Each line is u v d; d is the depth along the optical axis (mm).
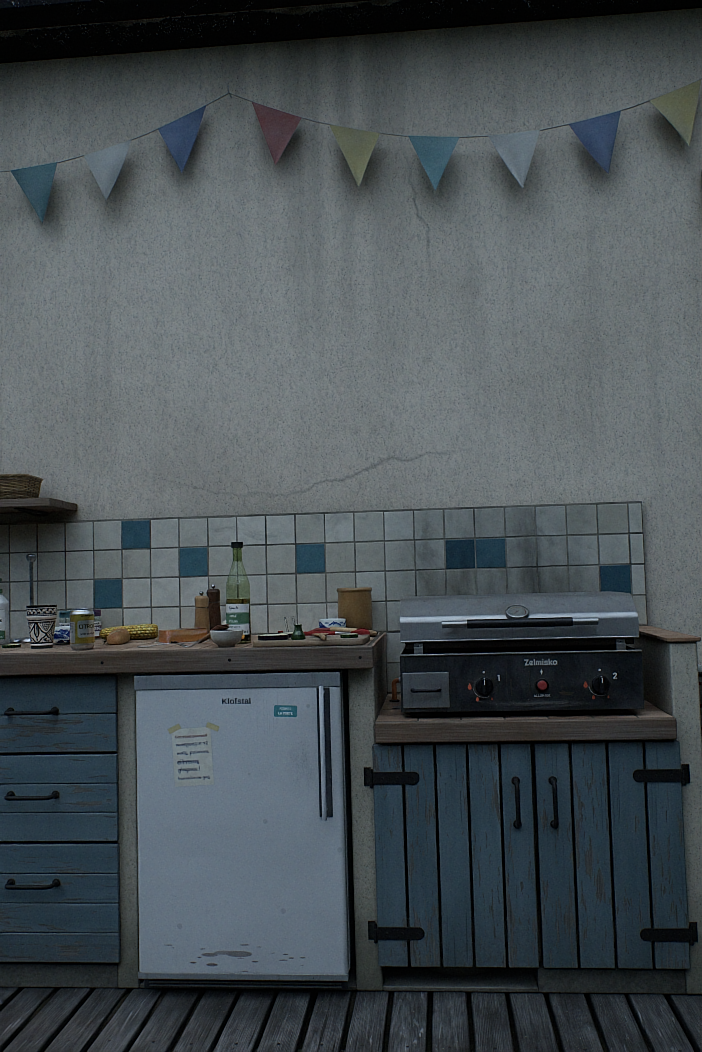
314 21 3177
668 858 2373
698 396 3043
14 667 2515
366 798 2470
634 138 3111
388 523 3080
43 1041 2224
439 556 3059
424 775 2439
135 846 2518
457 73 3178
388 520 3081
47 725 2537
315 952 2404
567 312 3097
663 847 2375
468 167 3155
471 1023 2320
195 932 2435
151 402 3206
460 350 3121
